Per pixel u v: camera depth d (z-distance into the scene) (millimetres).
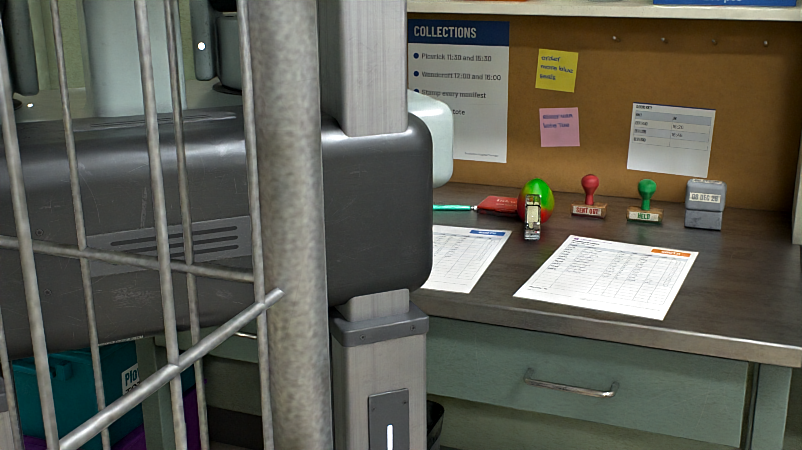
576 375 1309
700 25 1677
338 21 755
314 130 315
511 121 1858
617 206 1761
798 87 1646
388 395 846
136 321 747
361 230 803
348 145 779
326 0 775
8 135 203
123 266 729
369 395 840
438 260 1480
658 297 1324
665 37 1705
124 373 1966
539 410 1346
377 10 760
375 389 841
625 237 1585
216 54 997
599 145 1806
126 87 805
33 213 693
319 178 321
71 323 727
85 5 784
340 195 786
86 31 793
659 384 1267
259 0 298
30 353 728
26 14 891
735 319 1251
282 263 324
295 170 314
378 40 767
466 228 1636
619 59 1746
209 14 976
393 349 837
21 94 912
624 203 1779
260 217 324
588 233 1608
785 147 1682
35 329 217
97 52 792
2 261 694
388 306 840
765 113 1678
